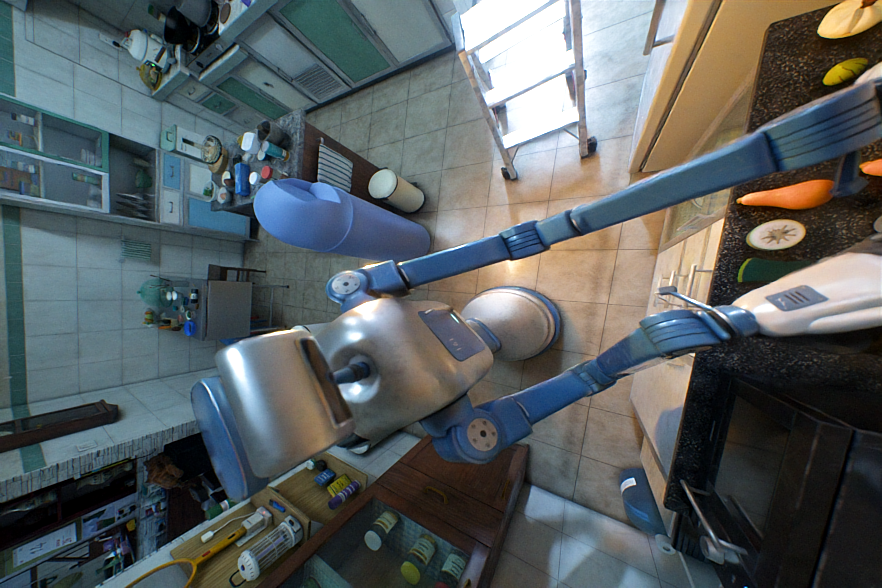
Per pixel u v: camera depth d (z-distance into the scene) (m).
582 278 1.458
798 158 0.298
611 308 1.395
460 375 0.504
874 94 0.256
